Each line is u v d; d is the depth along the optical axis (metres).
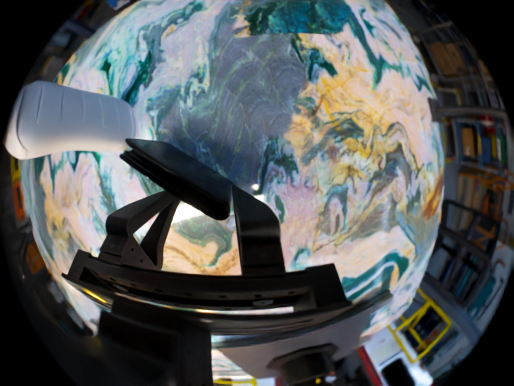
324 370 0.232
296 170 0.211
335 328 0.269
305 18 0.146
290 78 0.178
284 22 0.149
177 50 0.152
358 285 0.282
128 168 0.190
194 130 0.188
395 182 0.228
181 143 0.190
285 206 0.222
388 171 0.221
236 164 0.203
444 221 1.016
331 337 0.282
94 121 0.097
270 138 0.198
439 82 0.771
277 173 0.210
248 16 0.143
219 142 0.194
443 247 1.076
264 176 0.209
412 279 0.322
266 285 0.062
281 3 0.134
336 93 0.186
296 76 0.178
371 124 0.200
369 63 0.171
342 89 0.185
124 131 0.153
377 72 0.176
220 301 0.075
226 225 0.222
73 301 0.273
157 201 0.101
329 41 0.161
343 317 0.295
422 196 0.244
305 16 0.145
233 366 0.363
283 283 0.063
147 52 0.144
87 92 0.080
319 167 0.212
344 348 0.326
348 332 0.287
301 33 0.157
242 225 0.076
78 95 0.066
